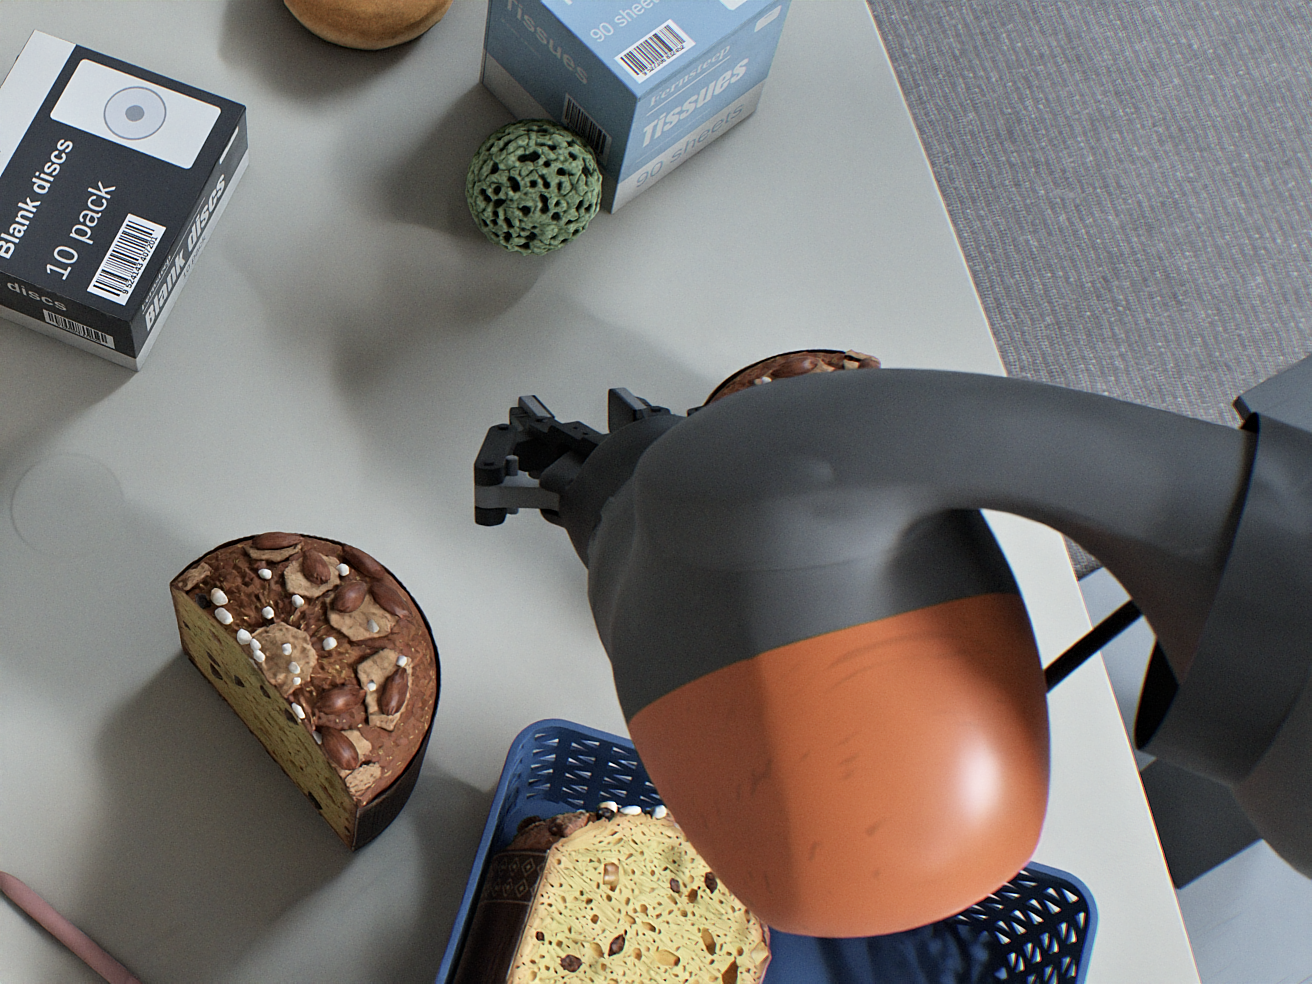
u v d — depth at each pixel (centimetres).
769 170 119.7
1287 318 192.0
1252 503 57.9
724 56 111.4
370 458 115.5
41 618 113.9
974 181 200.0
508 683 110.3
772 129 120.6
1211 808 161.9
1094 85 202.7
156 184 115.8
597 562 77.6
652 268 118.1
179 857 108.6
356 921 106.6
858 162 119.4
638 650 68.0
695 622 65.5
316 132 123.1
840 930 64.8
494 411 115.9
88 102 118.1
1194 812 164.8
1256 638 56.9
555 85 115.5
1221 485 59.2
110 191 115.9
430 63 124.1
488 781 108.6
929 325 115.4
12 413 118.3
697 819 66.5
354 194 121.4
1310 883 171.7
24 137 117.6
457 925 94.6
